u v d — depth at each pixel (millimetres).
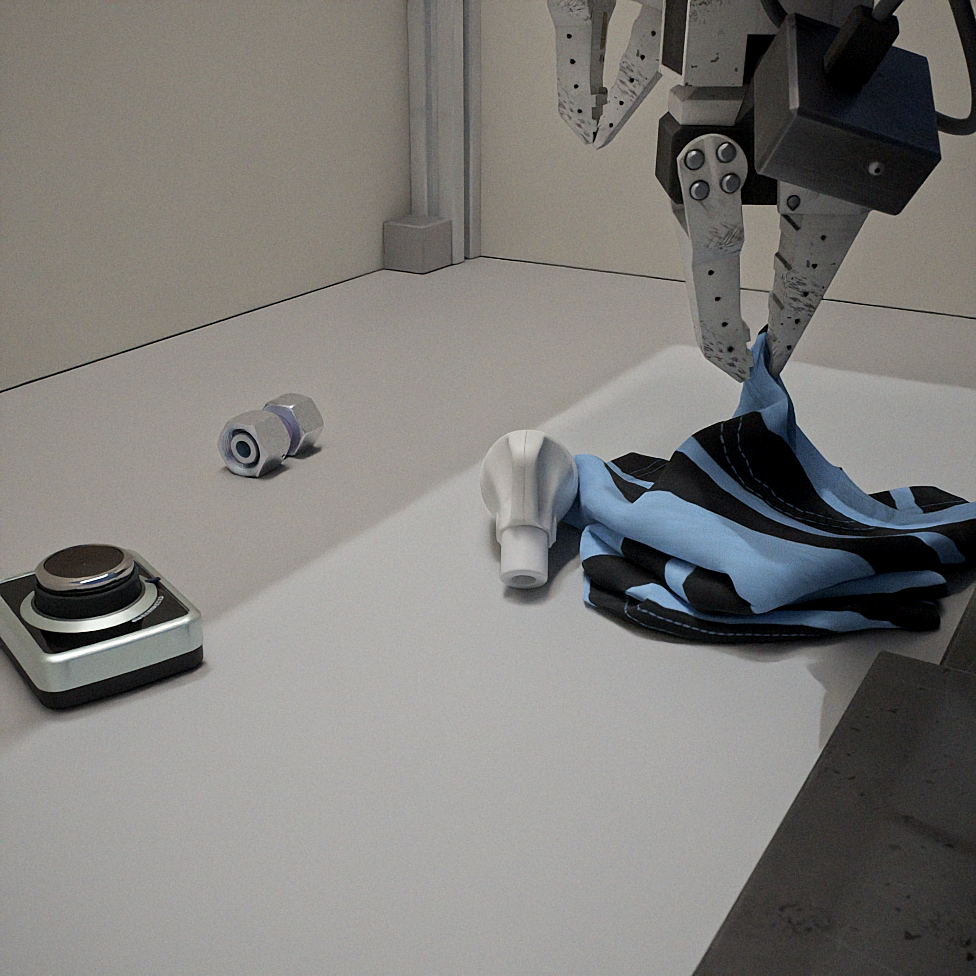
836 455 551
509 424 589
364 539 466
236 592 425
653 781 324
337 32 814
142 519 483
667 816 310
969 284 777
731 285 408
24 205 625
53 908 278
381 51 860
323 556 452
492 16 886
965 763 253
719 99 379
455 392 635
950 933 207
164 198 709
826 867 223
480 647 390
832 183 314
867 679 284
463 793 319
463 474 528
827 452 555
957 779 248
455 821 308
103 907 278
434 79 892
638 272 893
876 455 551
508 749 338
